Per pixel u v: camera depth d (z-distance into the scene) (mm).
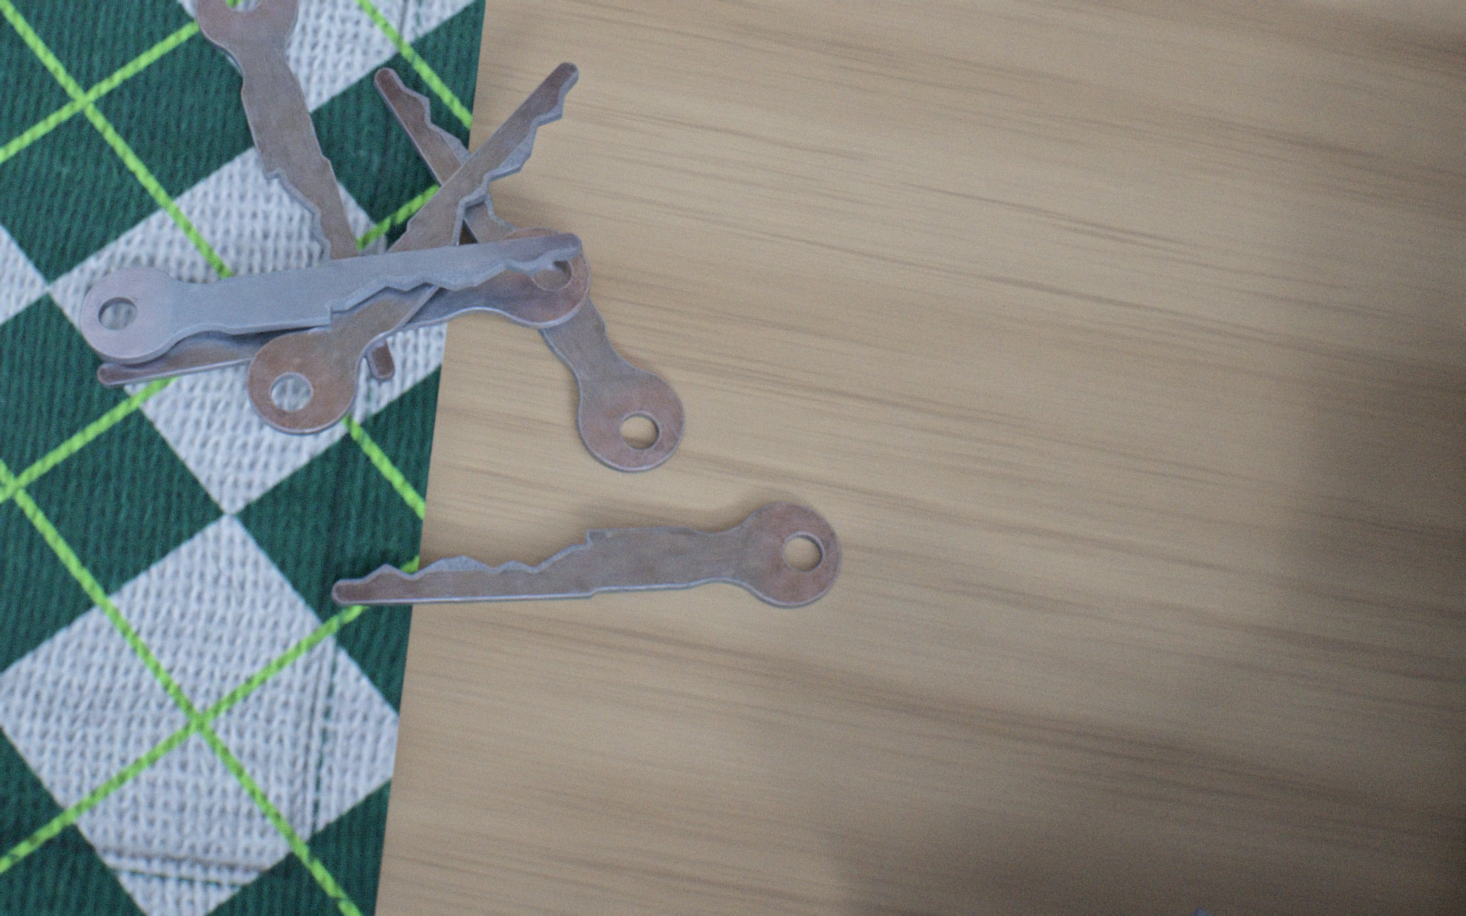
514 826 338
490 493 358
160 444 356
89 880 330
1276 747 345
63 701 340
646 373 363
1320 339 371
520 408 363
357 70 380
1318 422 365
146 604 346
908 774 342
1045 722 346
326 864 332
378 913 333
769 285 372
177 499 352
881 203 378
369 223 370
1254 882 337
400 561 350
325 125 377
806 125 383
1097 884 337
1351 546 357
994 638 351
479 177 368
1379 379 368
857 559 355
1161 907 335
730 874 336
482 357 366
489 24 388
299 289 359
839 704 346
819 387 366
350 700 341
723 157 380
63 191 371
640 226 375
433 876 335
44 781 335
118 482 353
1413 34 393
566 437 361
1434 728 346
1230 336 371
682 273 372
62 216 369
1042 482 361
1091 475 361
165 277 363
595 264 372
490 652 348
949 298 372
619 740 343
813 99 385
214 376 360
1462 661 351
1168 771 343
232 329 357
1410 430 365
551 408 363
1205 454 363
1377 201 380
